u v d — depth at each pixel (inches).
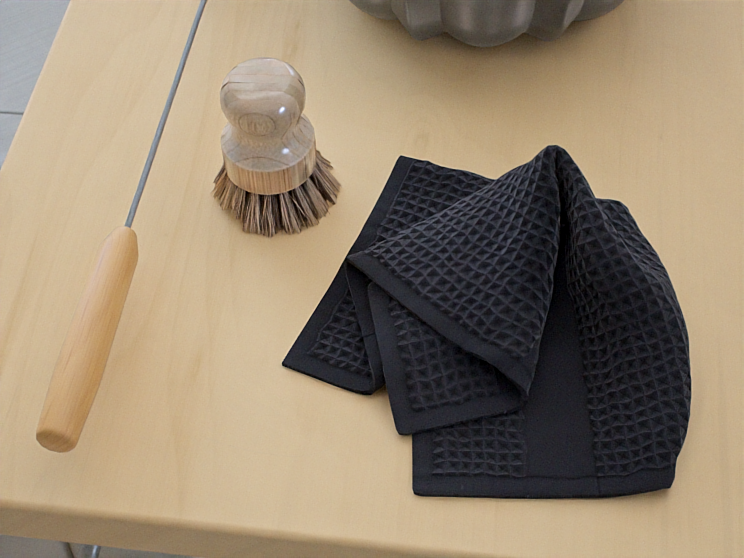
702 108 31.12
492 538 24.45
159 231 29.19
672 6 33.35
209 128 31.09
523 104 31.34
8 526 25.80
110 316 26.25
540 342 26.84
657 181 29.75
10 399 26.57
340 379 26.54
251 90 27.07
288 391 26.54
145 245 28.95
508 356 25.74
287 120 27.17
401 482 25.22
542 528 24.56
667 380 25.52
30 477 25.47
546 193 26.61
